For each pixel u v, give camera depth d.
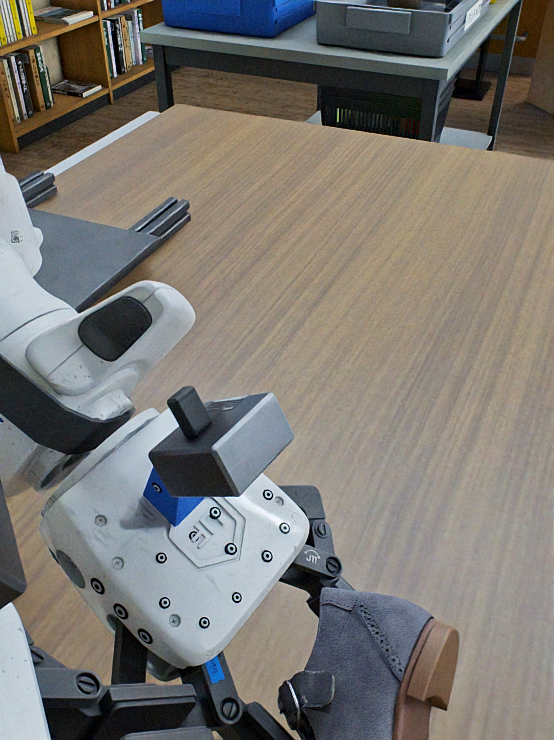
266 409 0.282
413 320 0.762
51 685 0.244
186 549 0.320
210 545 0.328
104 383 0.328
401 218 0.952
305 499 0.392
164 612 0.303
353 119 2.499
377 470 0.590
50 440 0.314
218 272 0.841
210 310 0.777
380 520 0.548
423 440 0.618
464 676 0.450
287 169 1.081
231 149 1.144
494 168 1.085
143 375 0.384
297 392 0.668
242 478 0.268
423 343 0.730
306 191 1.019
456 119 3.300
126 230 0.847
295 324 0.756
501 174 1.067
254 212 0.966
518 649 0.464
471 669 0.453
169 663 0.337
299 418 0.640
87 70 3.401
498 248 0.887
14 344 0.319
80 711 0.249
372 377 0.686
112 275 0.765
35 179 0.977
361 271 0.843
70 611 0.486
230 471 0.264
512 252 0.879
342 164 1.096
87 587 0.316
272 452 0.281
